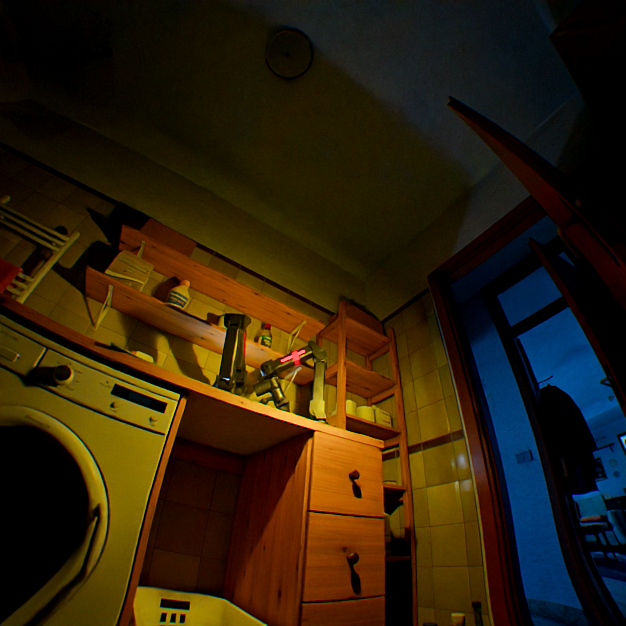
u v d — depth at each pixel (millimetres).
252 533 969
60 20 1296
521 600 812
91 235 1453
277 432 1008
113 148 1890
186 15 1325
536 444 1818
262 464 1148
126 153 1946
